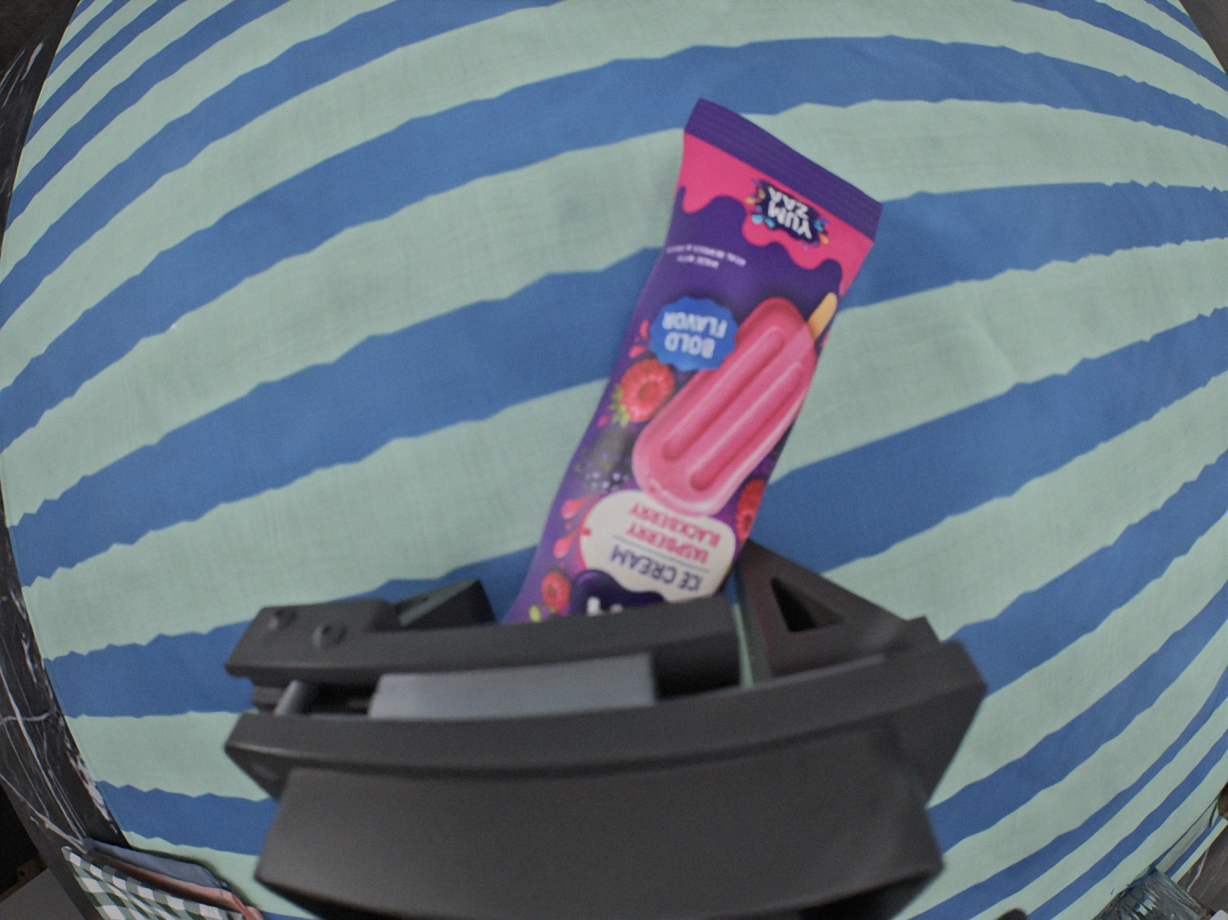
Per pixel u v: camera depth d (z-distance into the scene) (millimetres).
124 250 142
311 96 140
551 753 54
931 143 136
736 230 108
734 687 71
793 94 137
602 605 106
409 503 141
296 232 140
